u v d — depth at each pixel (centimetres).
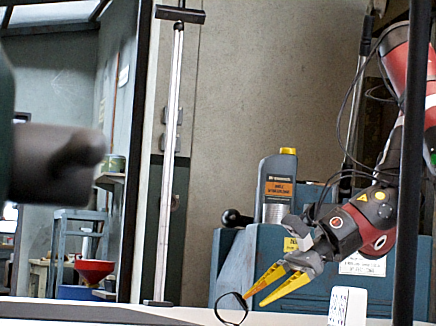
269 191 336.3
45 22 1027.6
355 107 326.0
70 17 1023.1
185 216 435.9
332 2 454.8
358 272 325.6
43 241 1015.4
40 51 1025.0
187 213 436.9
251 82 445.2
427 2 101.8
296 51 450.1
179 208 435.6
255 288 222.2
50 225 1017.7
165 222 281.0
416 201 100.4
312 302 323.3
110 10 974.5
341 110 242.9
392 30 246.9
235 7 445.5
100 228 882.9
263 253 322.3
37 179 46.9
